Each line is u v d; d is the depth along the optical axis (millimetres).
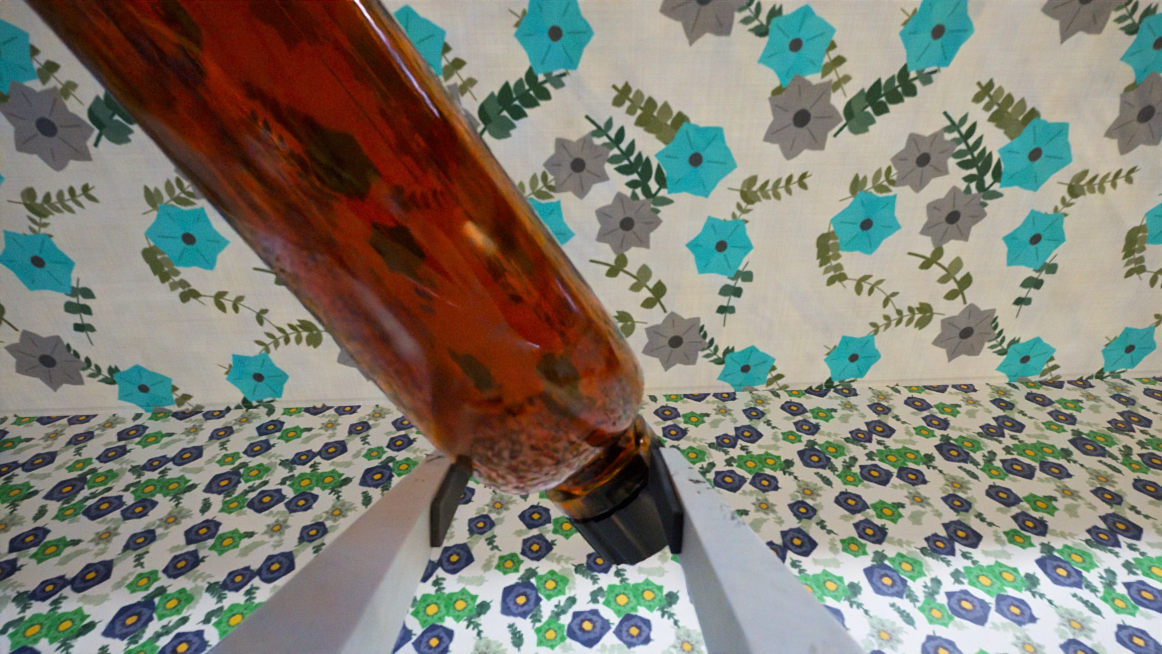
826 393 696
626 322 645
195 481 570
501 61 511
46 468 586
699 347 666
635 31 506
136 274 586
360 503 544
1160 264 648
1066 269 644
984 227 614
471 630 434
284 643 66
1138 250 638
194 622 440
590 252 602
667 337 657
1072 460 594
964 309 662
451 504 117
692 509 107
